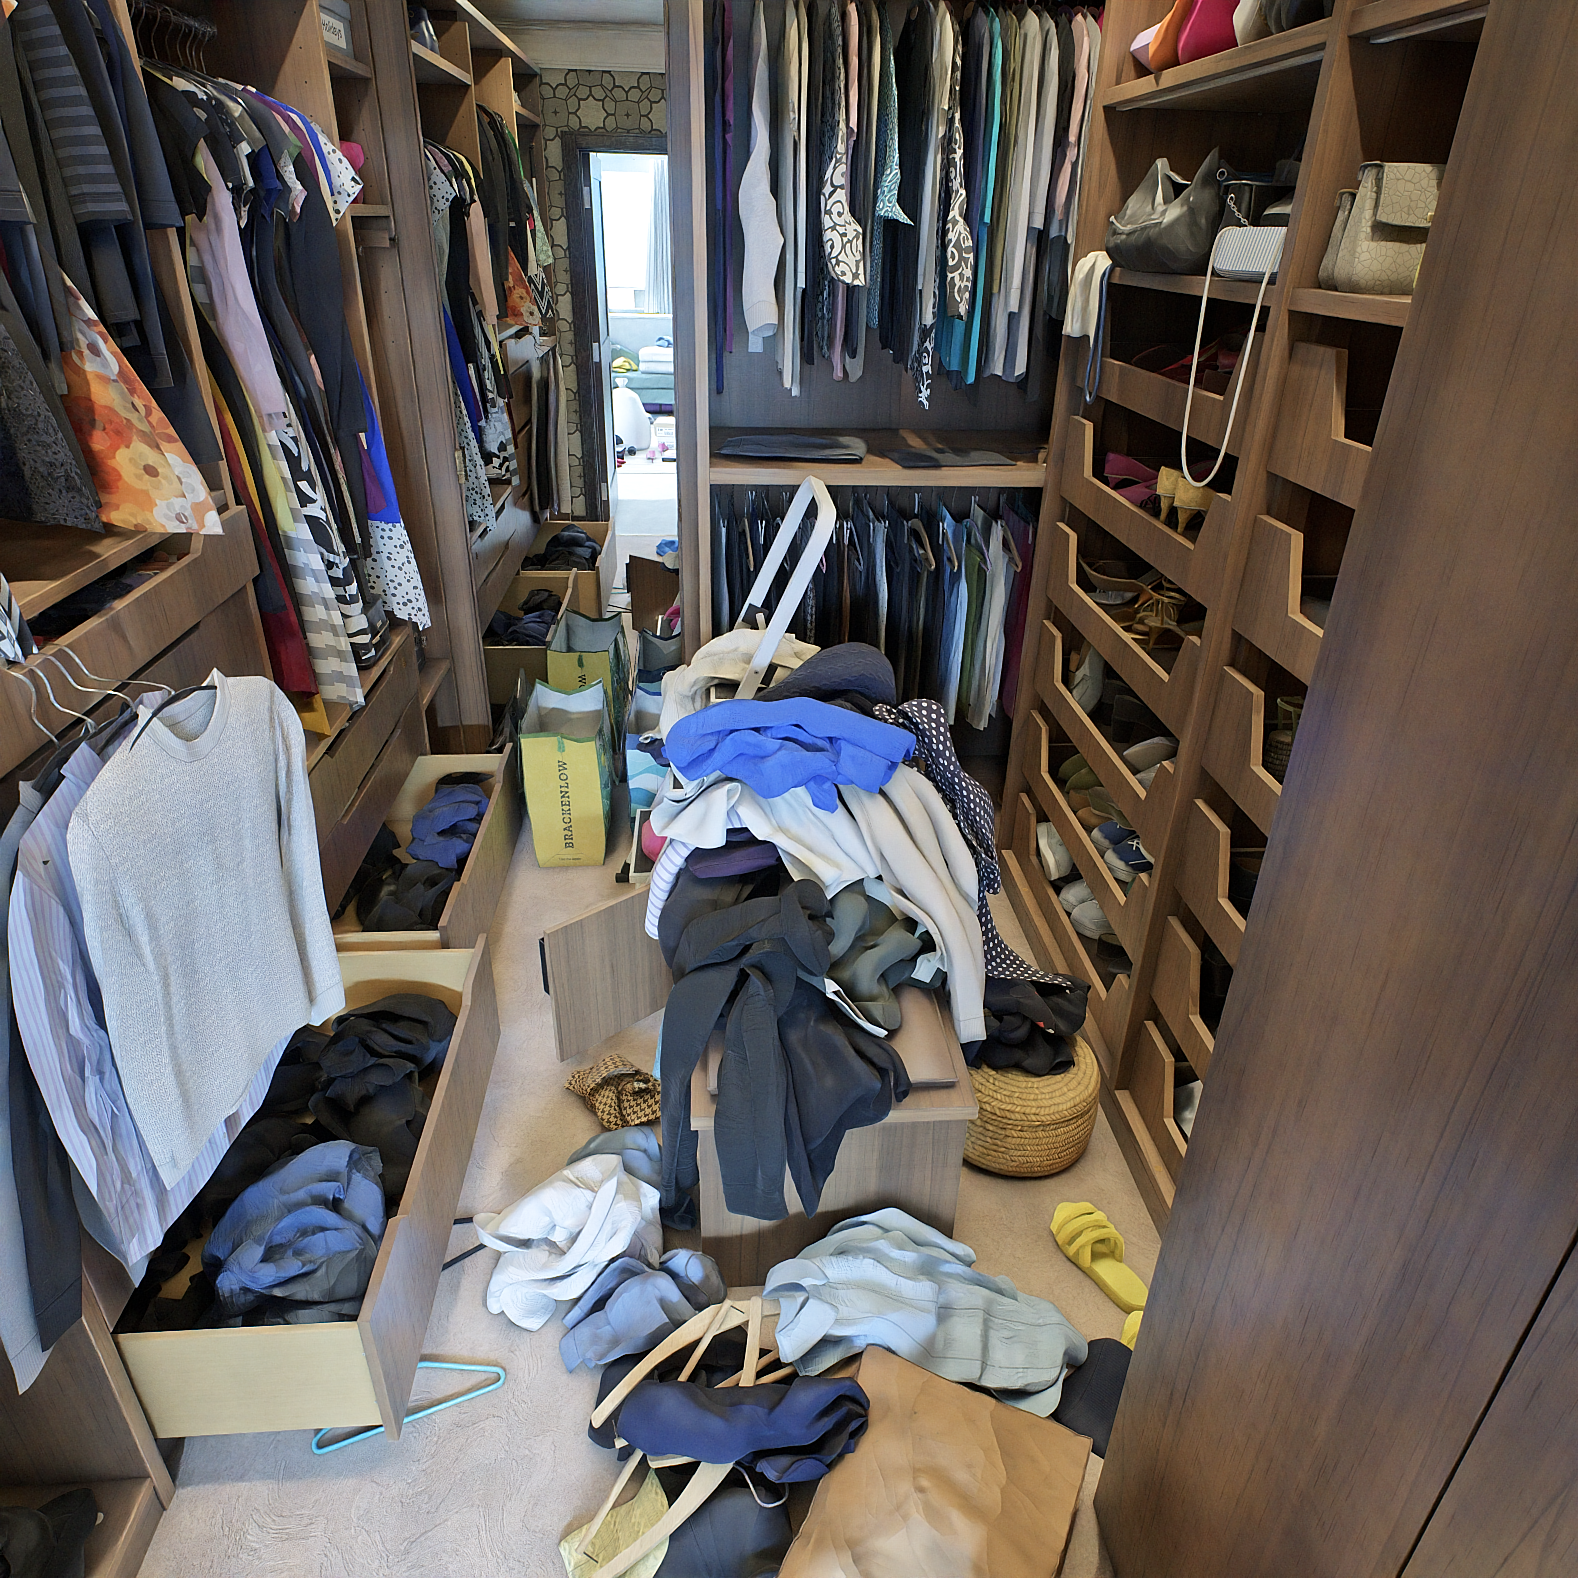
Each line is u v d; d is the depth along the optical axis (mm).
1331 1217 1010
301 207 2270
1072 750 3060
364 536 2616
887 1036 1901
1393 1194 917
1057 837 2990
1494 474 787
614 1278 1924
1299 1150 1064
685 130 2871
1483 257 795
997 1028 2169
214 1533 1602
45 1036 1241
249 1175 1942
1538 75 740
